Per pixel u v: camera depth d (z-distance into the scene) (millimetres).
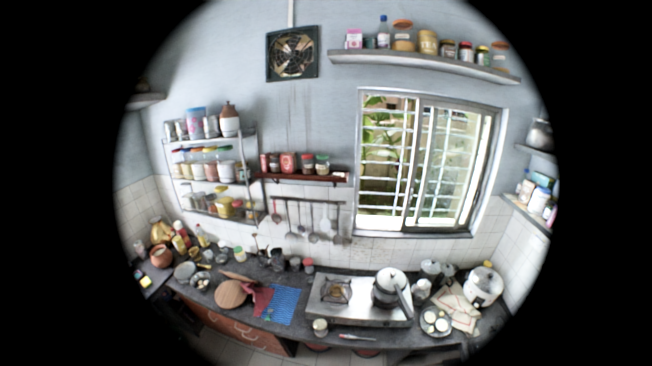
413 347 697
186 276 981
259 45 794
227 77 884
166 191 1341
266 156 965
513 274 804
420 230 1151
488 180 938
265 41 773
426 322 825
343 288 1010
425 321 832
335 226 1155
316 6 681
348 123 908
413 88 789
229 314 853
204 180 1009
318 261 1309
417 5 608
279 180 1095
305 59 829
